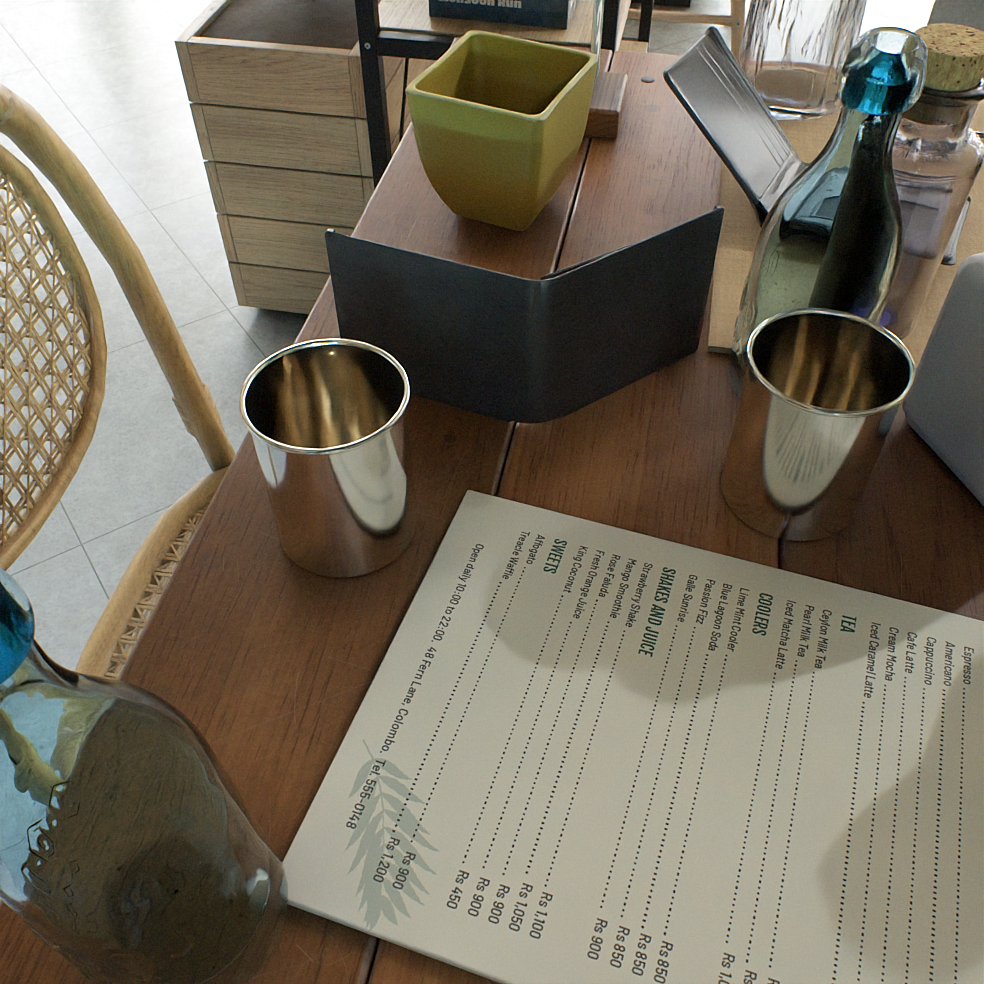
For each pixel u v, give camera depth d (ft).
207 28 4.758
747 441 1.396
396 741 1.230
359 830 1.152
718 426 1.632
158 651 1.337
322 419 1.460
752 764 1.207
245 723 1.263
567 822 1.158
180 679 1.308
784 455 1.348
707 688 1.279
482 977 1.056
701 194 2.119
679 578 1.401
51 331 2.326
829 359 1.456
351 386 1.417
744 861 1.126
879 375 1.406
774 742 1.227
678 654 1.315
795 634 1.336
